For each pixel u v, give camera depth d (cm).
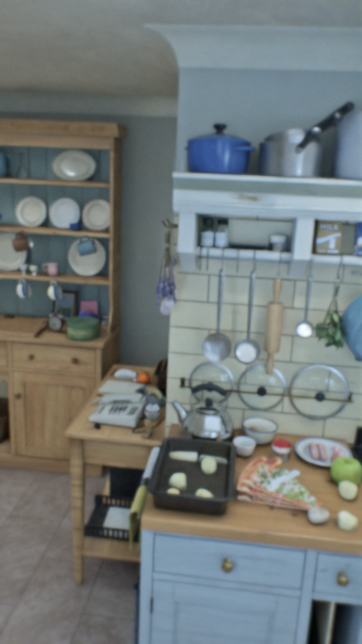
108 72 243.0
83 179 326.6
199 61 172.3
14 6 150.5
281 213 163.6
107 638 219.2
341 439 198.4
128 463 228.2
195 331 195.7
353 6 137.5
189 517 149.0
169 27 163.0
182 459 178.3
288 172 158.0
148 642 160.6
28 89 305.8
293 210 162.6
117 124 300.0
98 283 329.6
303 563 147.2
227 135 160.8
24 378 324.2
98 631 222.4
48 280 333.1
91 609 233.4
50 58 218.3
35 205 339.6
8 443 352.7
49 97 321.5
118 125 302.4
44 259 349.0
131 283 349.9
